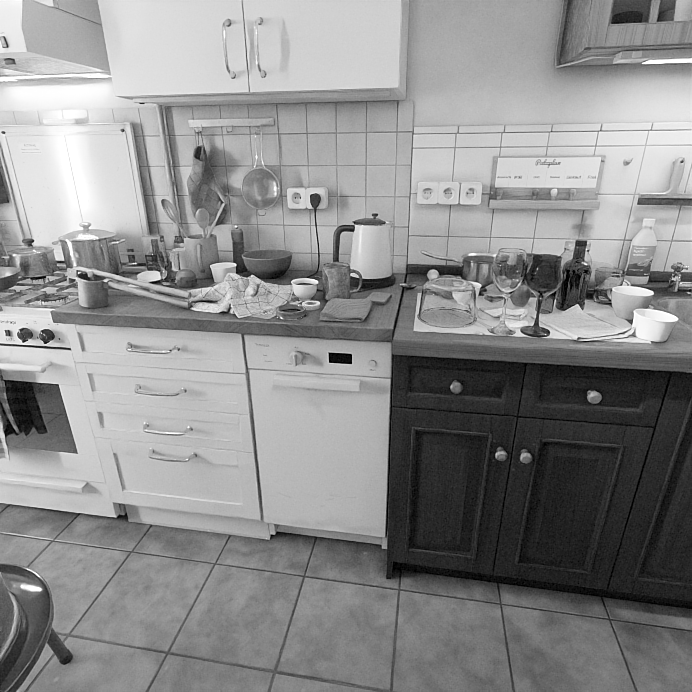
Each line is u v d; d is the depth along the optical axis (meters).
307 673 1.318
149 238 1.823
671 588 1.394
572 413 1.230
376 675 1.311
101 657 1.364
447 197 1.654
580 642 1.394
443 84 1.555
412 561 1.528
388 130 1.631
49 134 1.817
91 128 1.783
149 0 1.323
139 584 1.595
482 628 1.437
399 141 1.639
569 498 1.334
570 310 1.337
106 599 1.542
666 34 1.173
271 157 1.734
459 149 1.615
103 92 1.754
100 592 1.569
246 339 1.382
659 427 1.204
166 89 1.408
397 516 1.465
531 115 1.547
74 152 1.830
